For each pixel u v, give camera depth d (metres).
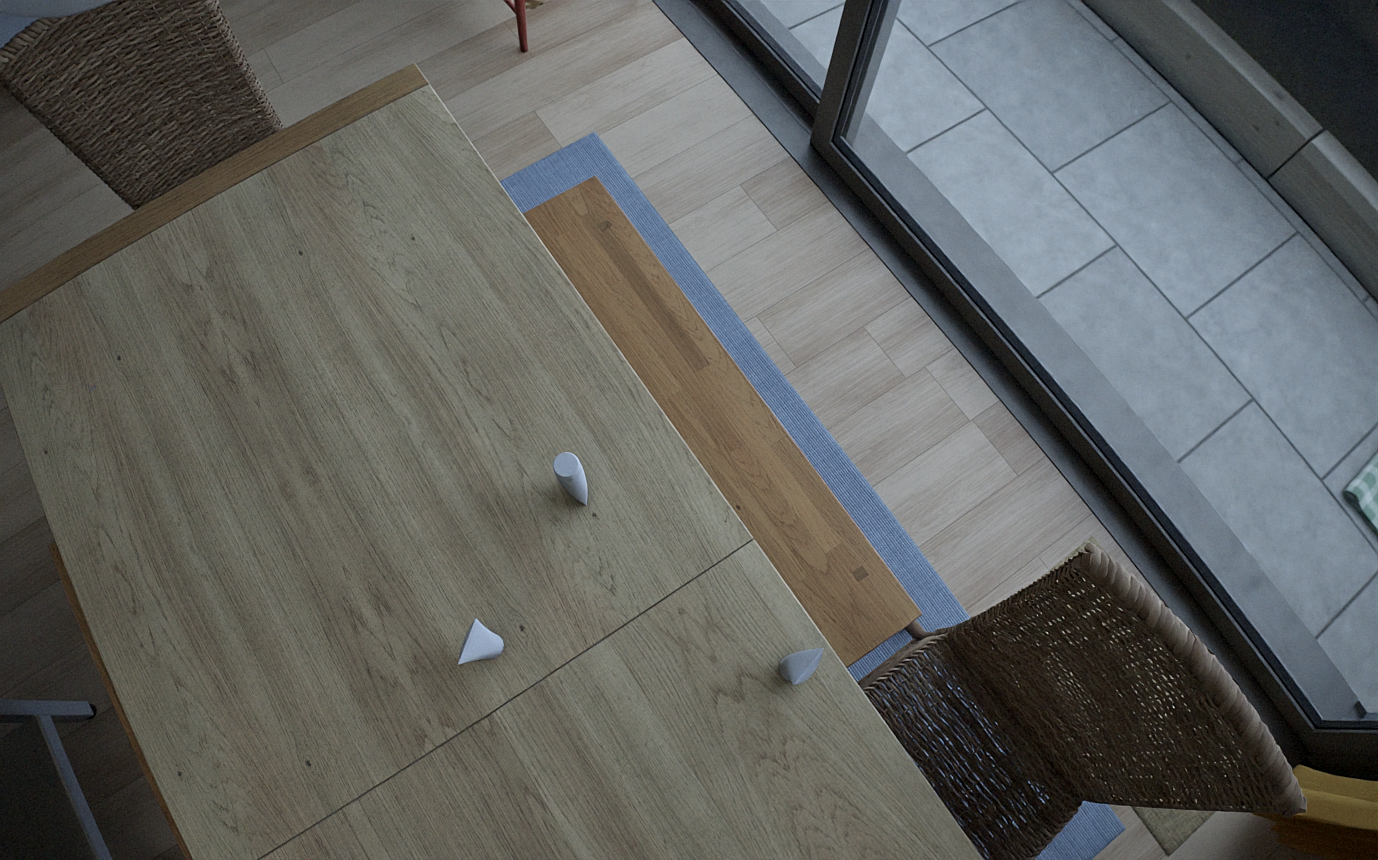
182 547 1.224
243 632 1.185
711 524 1.254
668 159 2.355
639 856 1.098
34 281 1.375
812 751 1.148
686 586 1.222
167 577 1.208
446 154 1.470
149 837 1.728
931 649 1.465
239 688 1.158
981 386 2.138
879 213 2.265
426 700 1.160
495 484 1.268
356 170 1.457
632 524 1.252
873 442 2.081
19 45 1.343
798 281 2.231
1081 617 1.125
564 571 1.226
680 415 1.614
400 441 1.289
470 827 1.105
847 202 2.314
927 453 2.074
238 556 1.222
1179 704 1.114
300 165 1.459
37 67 1.391
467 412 1.307
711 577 1.227
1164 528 1.932
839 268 2.247
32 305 1.359
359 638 1.187
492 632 1.194
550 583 1.220
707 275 2.232
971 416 2.110
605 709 1.162
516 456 1.284
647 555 1.236
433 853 1.092
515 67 2.459
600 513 1.256
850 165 2.262
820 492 1.567
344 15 2.529
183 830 1.088
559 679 1.174
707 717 1.161
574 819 1.112
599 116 2.402
